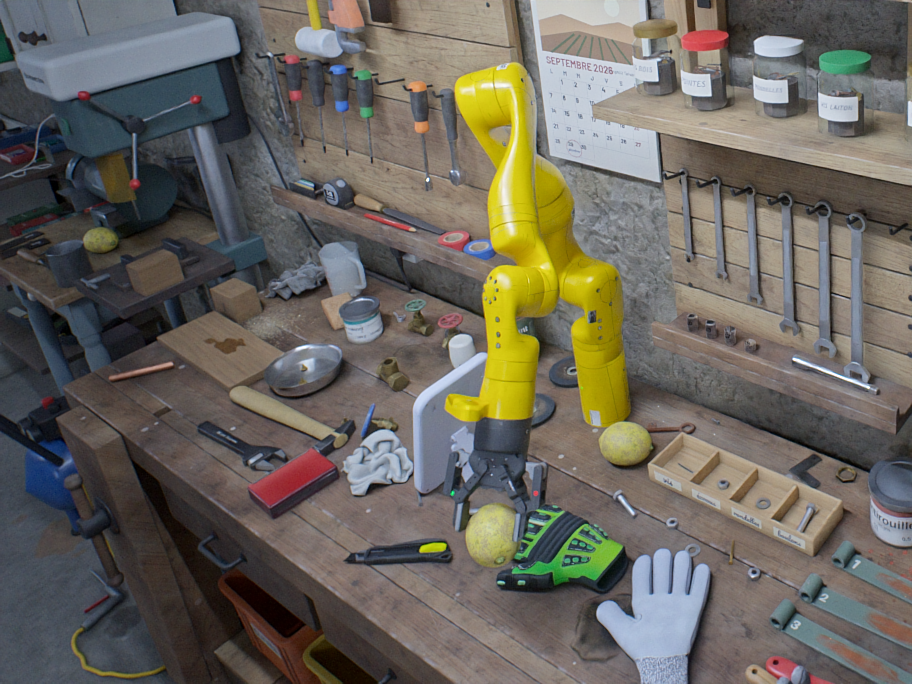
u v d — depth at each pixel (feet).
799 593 4.298
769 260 4.783
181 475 5.303
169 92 7.025
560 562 4.433
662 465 5.166
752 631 4.163
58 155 9.957
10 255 8.258
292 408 5.852
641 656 3.963
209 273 7.330
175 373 6.270
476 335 6.555
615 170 5.363
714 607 4.295
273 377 6.076
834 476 5.070
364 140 6.632
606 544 4.506
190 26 7.050
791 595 4.339
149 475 6.010
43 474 8.236
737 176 4.708
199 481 5.248
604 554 4.438
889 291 4.410
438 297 7.151
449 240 6.216
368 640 4.429
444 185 6.246
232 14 7.509
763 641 4.112
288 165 7.785
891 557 4.524
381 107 6.357
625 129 5.204
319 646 5.889
